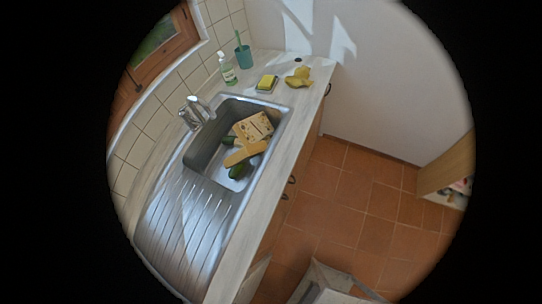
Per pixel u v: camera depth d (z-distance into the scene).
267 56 0.889
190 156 0.621
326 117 1.357
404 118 0.982
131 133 0.425
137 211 0.462
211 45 0.655
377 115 1.086
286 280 1.028
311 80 0.748
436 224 1.092
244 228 0.446
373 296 0.542
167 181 0.525
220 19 0.613
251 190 0.501
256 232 0.439
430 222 1.117
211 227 0.445
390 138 1.224
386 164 1.450
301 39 0.817
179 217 0.459
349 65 0.849
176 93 0.588
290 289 0.988
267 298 0.949
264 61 0.861
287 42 0.867
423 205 1.211
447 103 0.679
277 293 0.972
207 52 0.654
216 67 0.759
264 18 0.755
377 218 1.216
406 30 0.504
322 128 1.520
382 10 0.481
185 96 0.644
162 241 0.411
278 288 0.995
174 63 0.534
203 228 0.443
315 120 1.003
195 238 0.426
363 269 1.021
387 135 1.212
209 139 0.709
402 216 1.195
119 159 0.385
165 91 0.527
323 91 0.706
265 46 0.945
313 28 0.728
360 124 1.251
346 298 0.440
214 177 0.714
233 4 0.623
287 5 0.644
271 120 0.758
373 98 0.976
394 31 0.546
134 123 0.428
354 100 1.067
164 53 0.476
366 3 0.488
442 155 1.013
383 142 1.308
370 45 0.681
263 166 0.540
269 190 0.501
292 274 1.051
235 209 0.473
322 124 1.465
